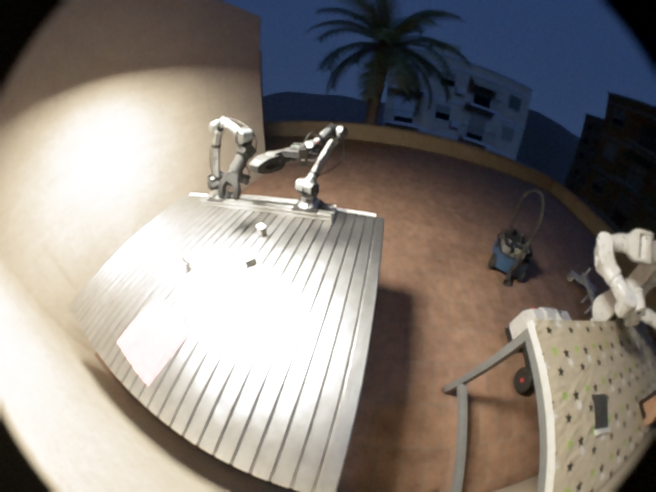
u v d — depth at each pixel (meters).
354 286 0.732
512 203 3.289
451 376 1.055
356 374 0.495
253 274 0.755
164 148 1.425
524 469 0.411
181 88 1.309
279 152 0.749
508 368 1.020
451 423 0.820
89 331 0.428
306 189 0.970
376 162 4.191
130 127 0.981
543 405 0.293
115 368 0.373
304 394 0.448
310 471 0.294
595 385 0.220
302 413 0.409
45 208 0.431
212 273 0.745
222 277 0.733
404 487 0.561
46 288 0.466
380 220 1.068
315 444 0.349
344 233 0.968
